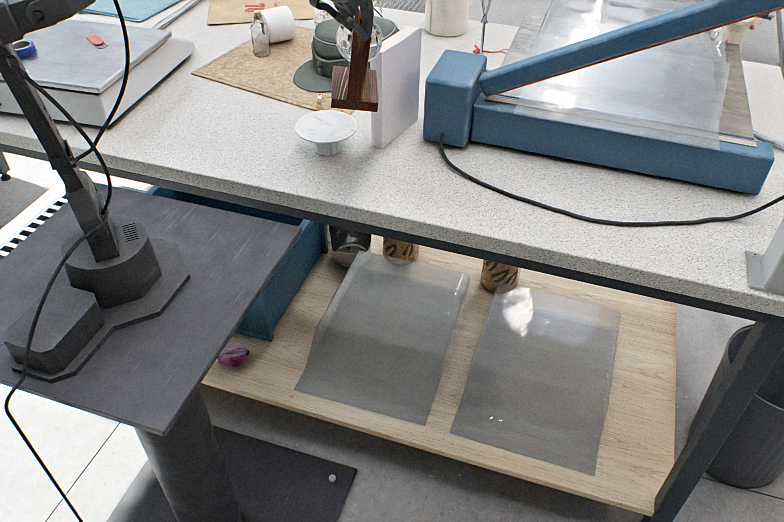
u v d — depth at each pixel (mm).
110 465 1714
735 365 1106
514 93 1203
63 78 1205
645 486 1472
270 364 1722
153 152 1198
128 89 1278
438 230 1056
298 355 1746
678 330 2098
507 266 1850
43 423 1806
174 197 2041
